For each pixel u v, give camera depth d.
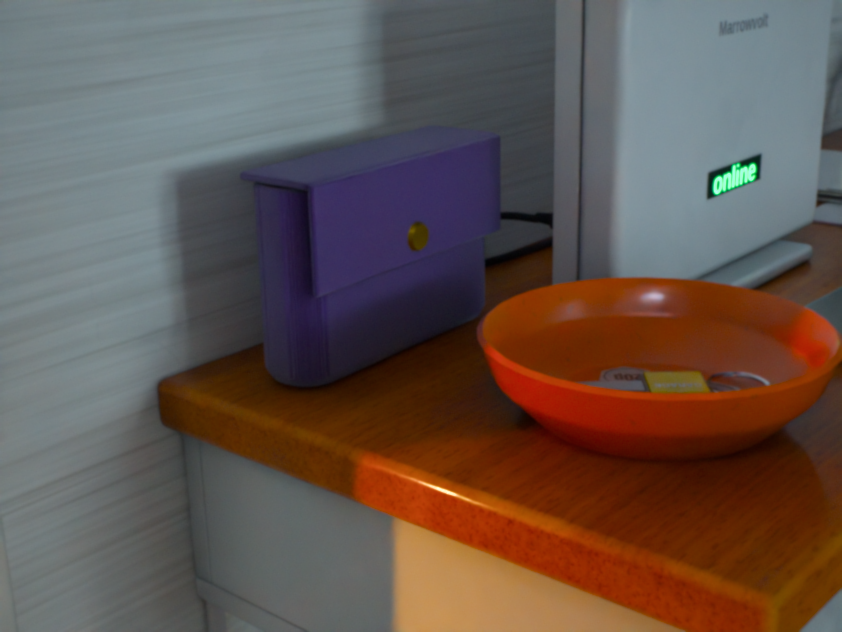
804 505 0.359
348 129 0.521
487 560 0.388
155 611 0.491
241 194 0.483
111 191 0.436
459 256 0.499
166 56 0.443
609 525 0.350
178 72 0.448
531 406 0.387
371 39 0.521
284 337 0.445
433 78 0.556
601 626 0.364
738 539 0.341
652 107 0.480
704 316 0.459
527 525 0.359
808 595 0.327
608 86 0.465
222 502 0.474
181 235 0.464
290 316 0.440
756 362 0.438
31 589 0.443
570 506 0.362
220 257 0.481
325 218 0.426
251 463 0.456
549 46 0.619
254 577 0.473
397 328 0.476
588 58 0.468
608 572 0.343
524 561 0.363
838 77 0.899
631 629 0.356
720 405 0.359
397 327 0.476
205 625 0.514
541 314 0.455
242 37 0.468
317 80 0.502
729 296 0.455
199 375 0.469
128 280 0.449
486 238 0.610
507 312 0.442
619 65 0.461
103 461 0.457
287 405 0.439
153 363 0.466
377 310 0.464
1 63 0.395
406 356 0.483
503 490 0.372
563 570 0.354
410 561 0.412
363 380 0.460
